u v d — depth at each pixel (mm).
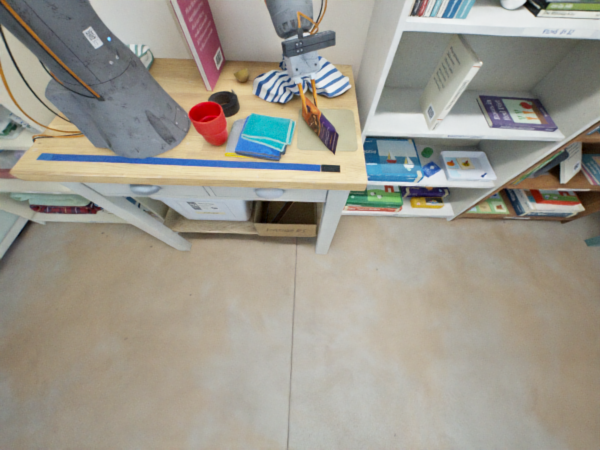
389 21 541
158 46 797
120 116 504
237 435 914
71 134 621
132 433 910
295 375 1016
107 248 1282
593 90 710
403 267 1269
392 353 1066
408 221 1413
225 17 716
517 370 1045
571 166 1069
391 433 928
